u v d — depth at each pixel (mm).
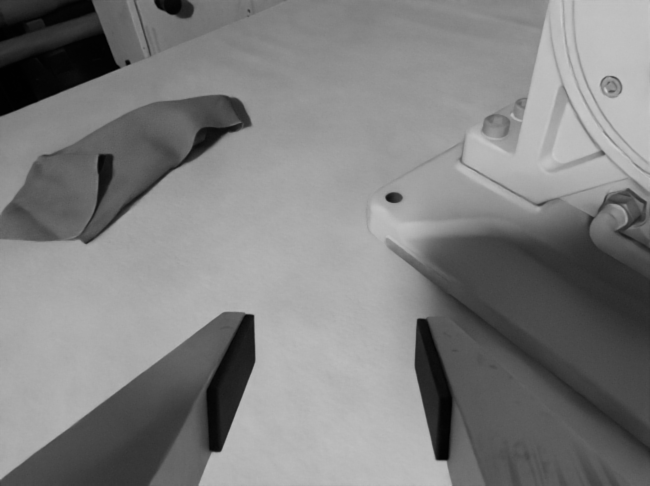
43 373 270
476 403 80
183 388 84
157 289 305
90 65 2380
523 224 292
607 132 238
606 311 258
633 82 216
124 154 375
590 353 243
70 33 1049
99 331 286
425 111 418
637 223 263
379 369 258
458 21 531
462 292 278
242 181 371
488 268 283
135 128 386
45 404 257
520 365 255
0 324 294
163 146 384
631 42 209
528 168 289
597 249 275
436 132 397
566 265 274
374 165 374
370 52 496
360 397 249
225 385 90
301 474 225
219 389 86
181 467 74
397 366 259
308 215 341
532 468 66
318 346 270
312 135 405
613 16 210
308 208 346
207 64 501
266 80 471
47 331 289
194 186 370
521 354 259
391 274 301
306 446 234
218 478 226
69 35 1049
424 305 284
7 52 999
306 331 277
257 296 296
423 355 103
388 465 225
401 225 300
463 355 96
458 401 81
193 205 356
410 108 423
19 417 253
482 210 302
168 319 289
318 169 375
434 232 301
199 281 307
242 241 328
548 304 264
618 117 227
